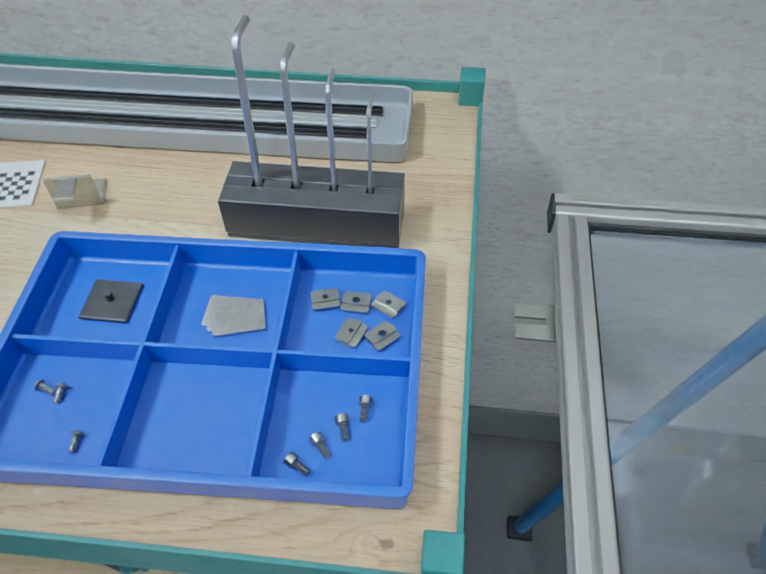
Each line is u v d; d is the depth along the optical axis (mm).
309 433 491
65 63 769
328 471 474
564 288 638
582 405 573
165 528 456
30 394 514
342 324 550
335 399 508
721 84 757
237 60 510
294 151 565
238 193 584
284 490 442
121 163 676
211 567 450
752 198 873
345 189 587
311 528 454
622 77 764
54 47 820
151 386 517
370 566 439
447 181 655
